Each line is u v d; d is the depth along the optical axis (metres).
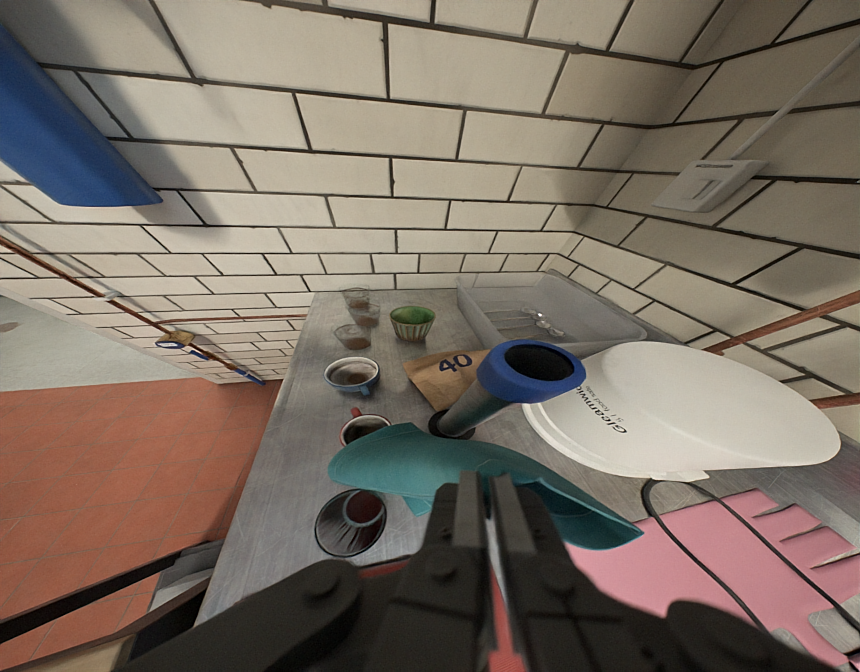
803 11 0.271
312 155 0.402
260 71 0.312
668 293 0.435
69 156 0.289
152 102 0.325
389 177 0.448
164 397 1.157
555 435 0.322
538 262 0.711
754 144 0.317
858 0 0.241
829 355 0.284
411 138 0.398
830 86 0.261
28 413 1.054
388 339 0.509
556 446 0.322
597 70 0.352
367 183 0.452
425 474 0.135
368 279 0.686
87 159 0.299
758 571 0.232
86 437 0.981
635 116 0.409
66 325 1.575
